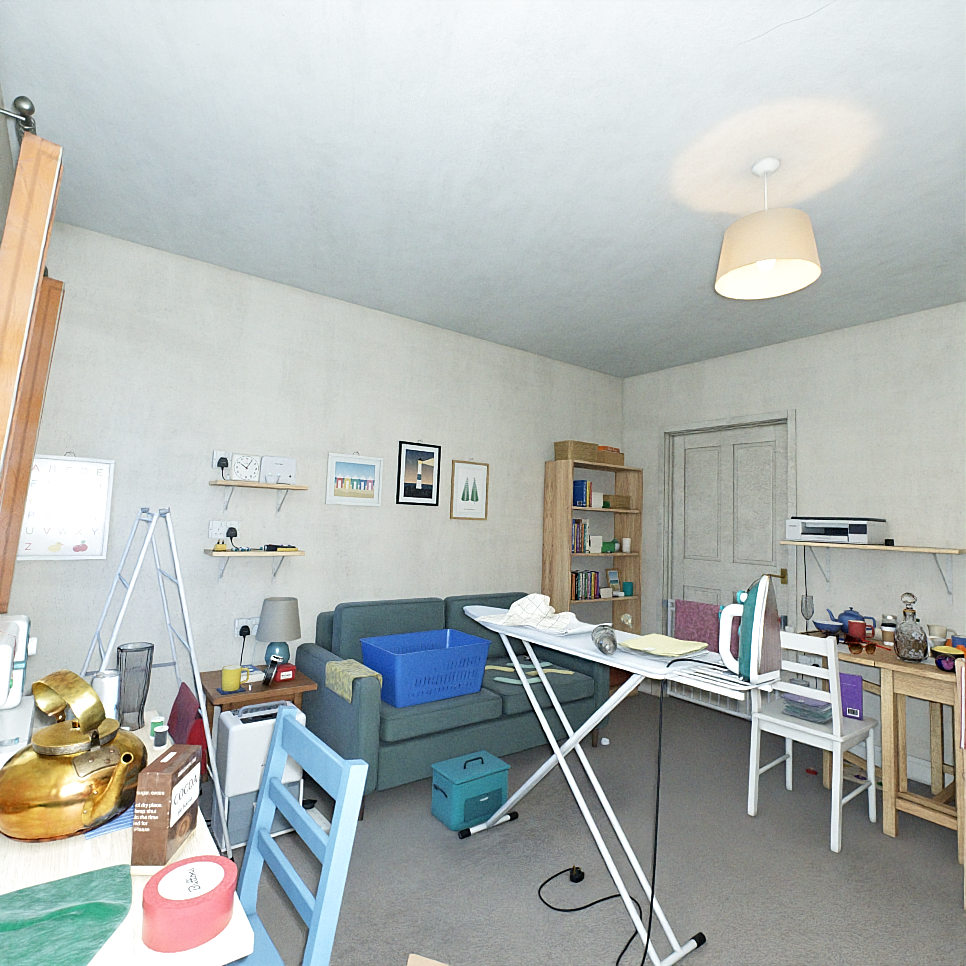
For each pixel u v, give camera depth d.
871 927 1.841
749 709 3.779
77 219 2.451
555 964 1.637
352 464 3.254
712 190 2.069
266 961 1.050
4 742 1.096
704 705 4.041
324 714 2.605
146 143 1.923
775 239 1.748
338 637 2.883
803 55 1.469
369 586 3.297
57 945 0.700
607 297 3.078
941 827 2.492
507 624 2.110
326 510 3.158
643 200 2.149
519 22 1.403
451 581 3.643
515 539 3.981
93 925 0.735
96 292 2.550
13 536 2.187
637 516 4.396
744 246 1.798
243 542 2.887
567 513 3.932
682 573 4.263
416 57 1.521
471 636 2.962
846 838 2.373
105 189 2.211
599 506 4.160
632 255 2.590
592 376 4.534
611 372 4.588
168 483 2.693
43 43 1.521
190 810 0.923
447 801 2.351
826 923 1.852
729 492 4.009
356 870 2.036
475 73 1.568
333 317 3.227
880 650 2.687
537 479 4.130
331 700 2.543
